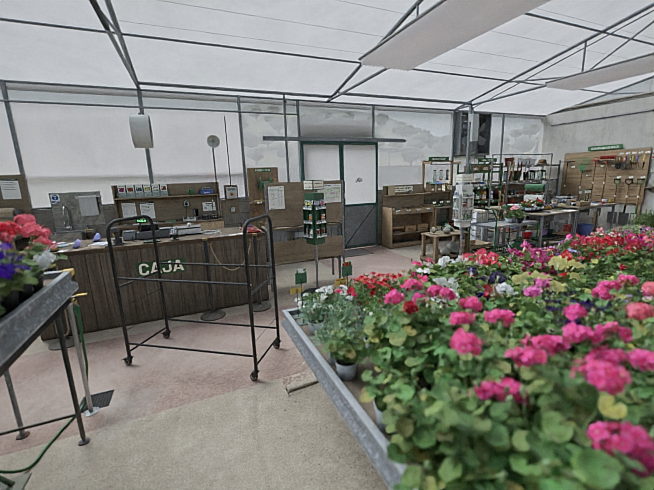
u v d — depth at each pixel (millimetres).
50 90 4640
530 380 971
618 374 671
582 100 7896
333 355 1467
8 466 1824
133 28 3715
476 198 7688
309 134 6270
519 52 5209
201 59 4463
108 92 4910
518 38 4808
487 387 919
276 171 5880
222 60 4543
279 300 4160
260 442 1935
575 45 5121
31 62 4128
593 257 2770
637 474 726
